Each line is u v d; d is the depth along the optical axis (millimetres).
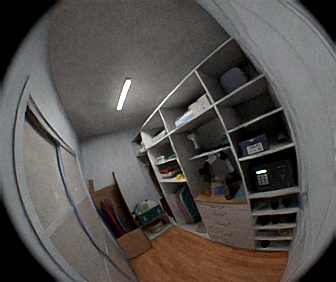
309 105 143
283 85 306
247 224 719
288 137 553
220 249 937
